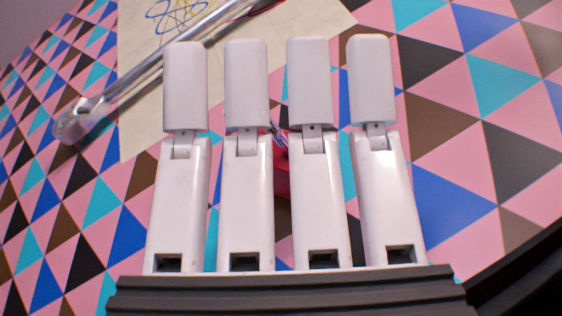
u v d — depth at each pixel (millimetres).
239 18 355
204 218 119
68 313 262
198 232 111
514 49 220
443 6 262
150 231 110
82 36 503
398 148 123
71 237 301
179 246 107
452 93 224
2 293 307
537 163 182
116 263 266
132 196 294
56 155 374
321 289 83
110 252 274
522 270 778
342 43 283
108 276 263
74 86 434
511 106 204
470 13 249
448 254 181
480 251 175
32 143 413
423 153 213
